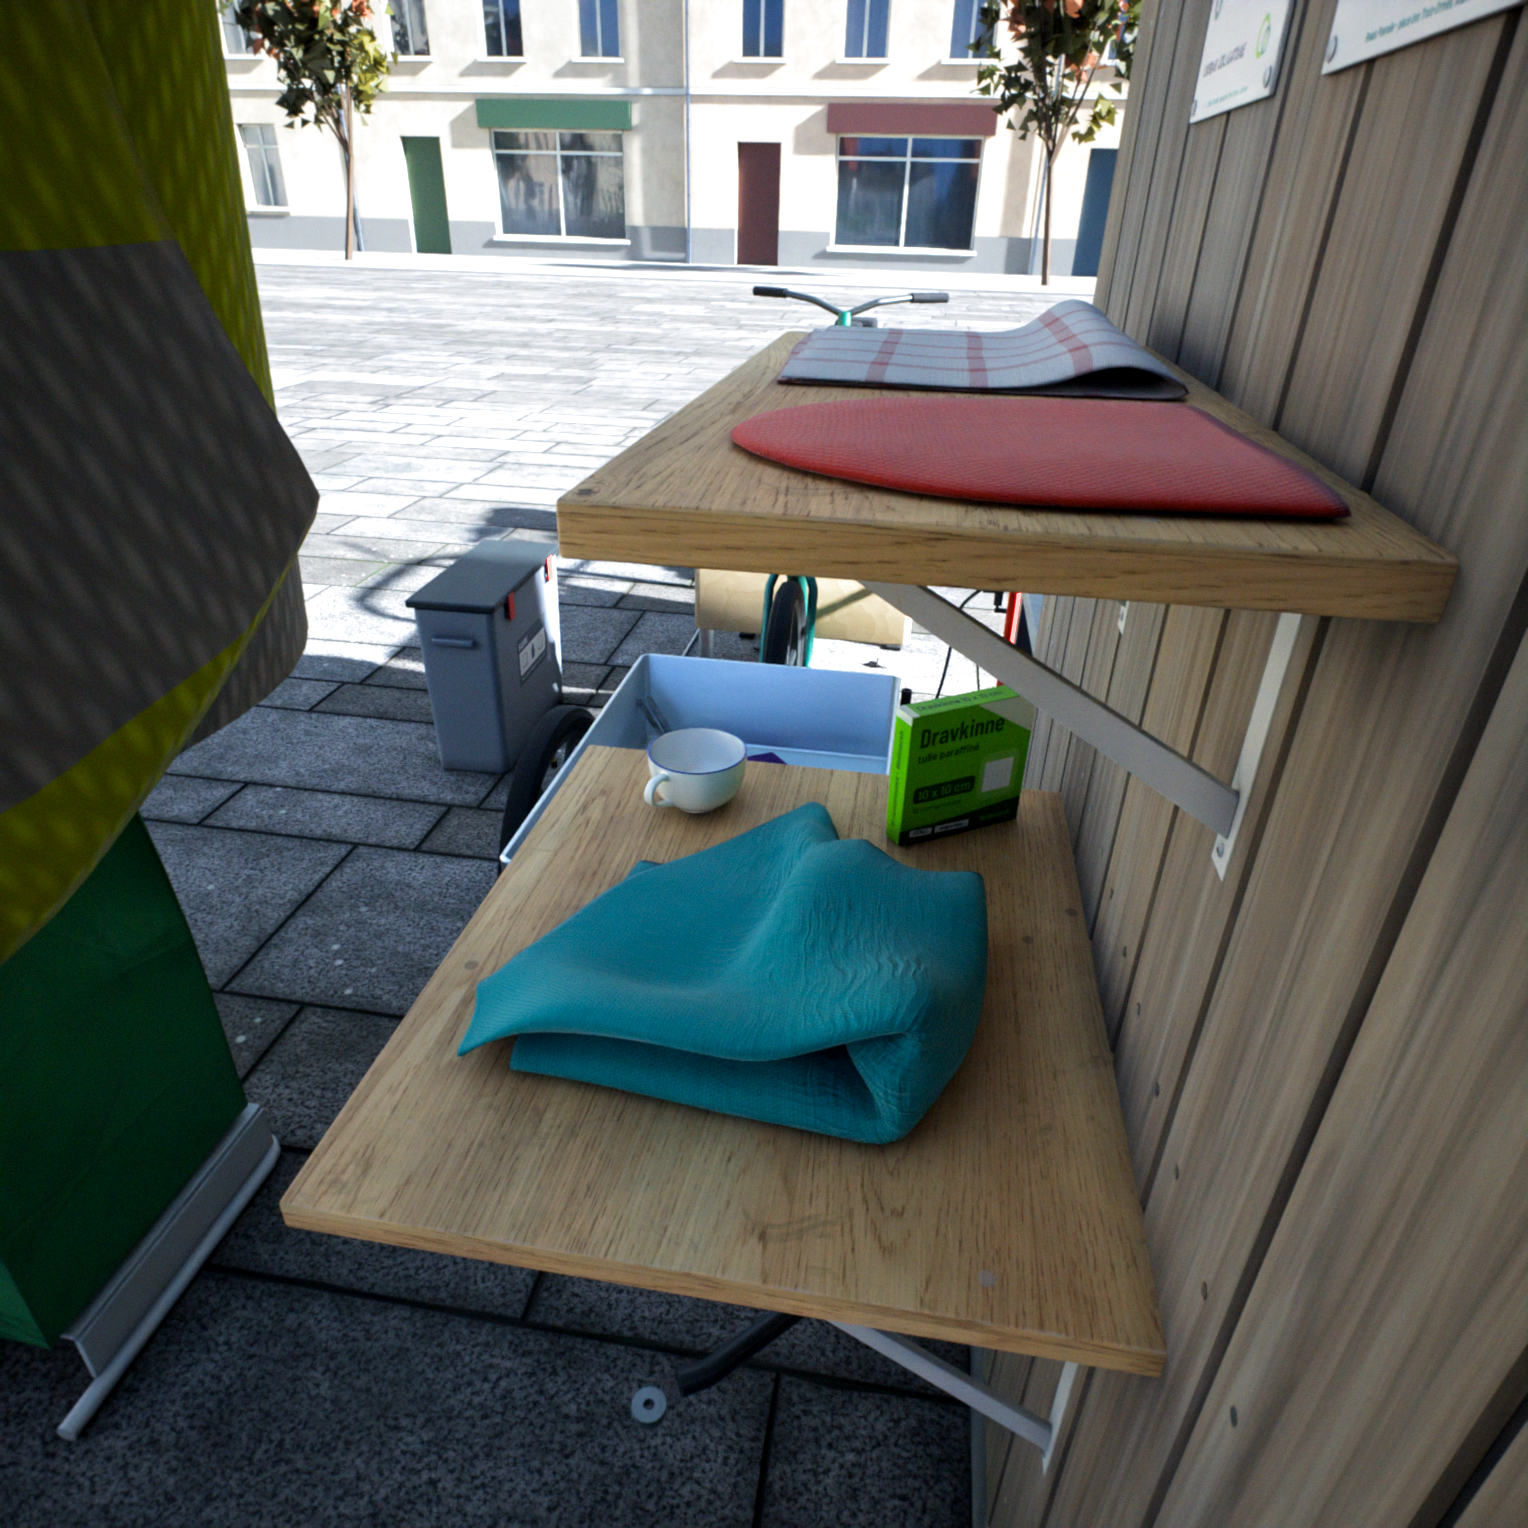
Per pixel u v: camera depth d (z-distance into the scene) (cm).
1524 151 30.2
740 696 210.5
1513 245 30.3
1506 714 28.3
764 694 209.4
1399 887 33.3
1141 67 97.4
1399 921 33.7
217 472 13.3
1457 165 34.2
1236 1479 41.5
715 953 75.6
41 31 10.7
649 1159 61.5
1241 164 60.0
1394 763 34.4
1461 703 30.6
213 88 18.9
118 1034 124.0
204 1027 137.2
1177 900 58.0
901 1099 61.1
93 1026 120.4
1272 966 43.2
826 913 72.9
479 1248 57.1
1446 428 33.2
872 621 272.5
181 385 12.7
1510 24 32.1
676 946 76.3
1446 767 31.1
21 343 10.6
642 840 92.3
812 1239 57.0
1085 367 57.2
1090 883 82.8
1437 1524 28.6
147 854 125.5
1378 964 34.7
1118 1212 59.0
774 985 66.1
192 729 13.5
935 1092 62.3
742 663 206.9
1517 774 27.5
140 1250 128.8
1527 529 28.2
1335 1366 34.3
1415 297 36.3
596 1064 65.7
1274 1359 39.1
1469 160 33.8
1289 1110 40.0
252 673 21.3
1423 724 32.7
